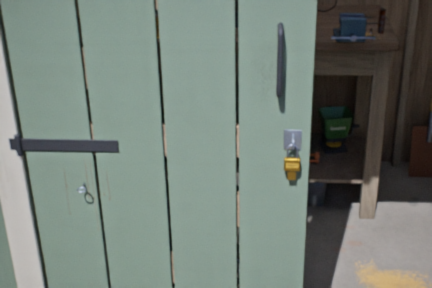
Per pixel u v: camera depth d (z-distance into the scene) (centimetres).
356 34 270.8
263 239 185.7
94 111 171.2
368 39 281.2
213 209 182.3
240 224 184.0
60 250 192.6
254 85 164.8
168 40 161.1
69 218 187.2
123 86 167.4
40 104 171.5
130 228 187.2
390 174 358.6
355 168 323.2
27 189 184.1
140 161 177.0
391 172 360.5
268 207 180.8
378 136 301.2
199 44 161.0
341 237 309.1
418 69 345.6
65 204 185.1
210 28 158.9
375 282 280.4
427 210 327.4
